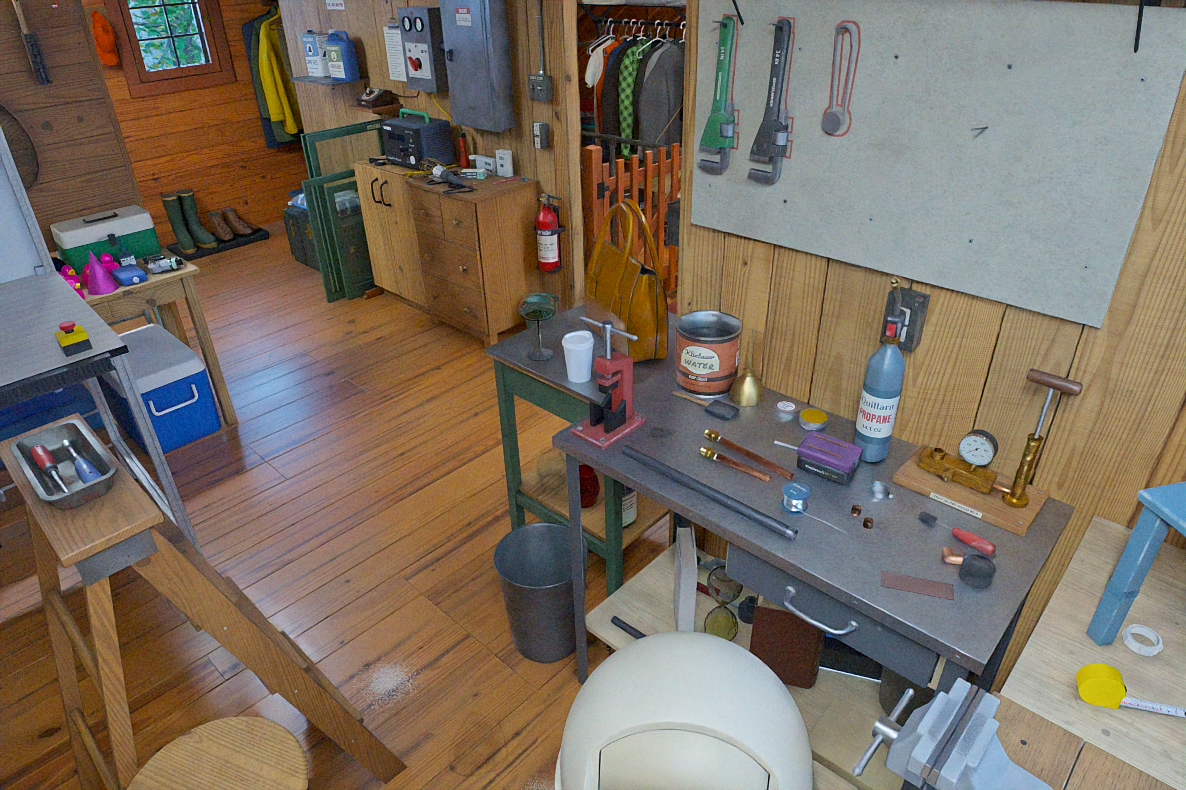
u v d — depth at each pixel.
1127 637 1.143
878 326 1.586
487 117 3.654
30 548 2.683
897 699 1.672
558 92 3.424
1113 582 1.105
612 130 5.064
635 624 1.997
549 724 2.029
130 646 2.284
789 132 1.516
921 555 1.337
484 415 3.398
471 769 1.919
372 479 3.005
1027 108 1.204
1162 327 1.218
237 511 2.848
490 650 2.253
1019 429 1.459
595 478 2.542
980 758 0.822
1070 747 0.960
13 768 1.923
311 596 2.459
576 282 3.902
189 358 3.152
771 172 1.548
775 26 1.447
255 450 3.201
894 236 1.450
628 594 2.091
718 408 1.760
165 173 5.287
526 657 2.217
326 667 2.209
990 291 1.363
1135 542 1.055
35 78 2.837
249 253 5.370
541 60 3.394
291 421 3.396
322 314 4.405
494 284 3.787
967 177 1.313
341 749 1.974
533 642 2.155
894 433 1.661
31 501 1.227
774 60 1.456
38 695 2.127
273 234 5.727
